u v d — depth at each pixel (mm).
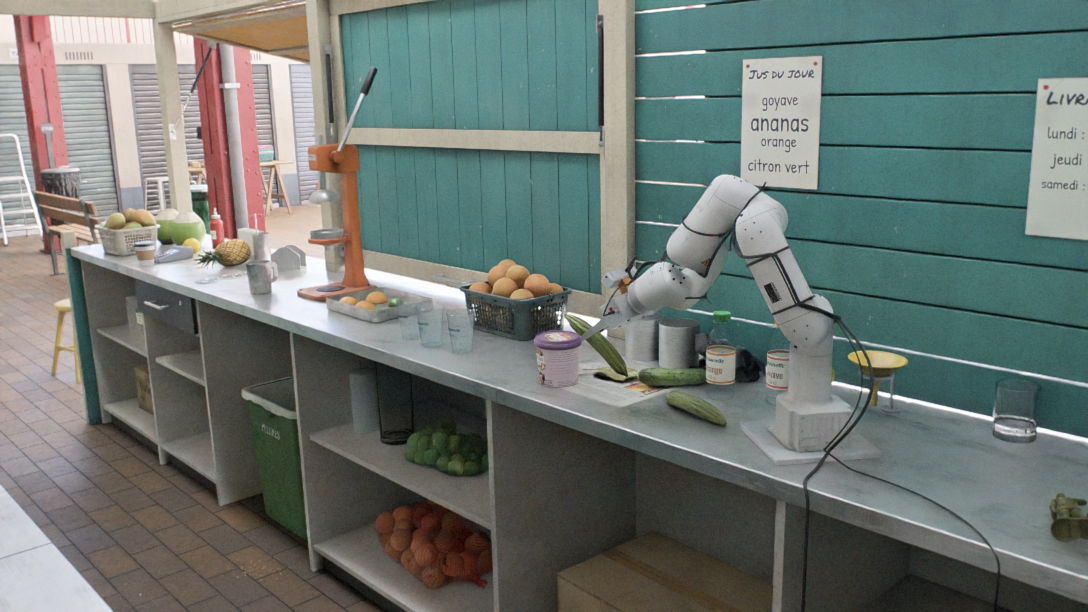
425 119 3199
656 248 2493
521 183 2891
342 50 3505
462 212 3134
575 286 2790
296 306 3114
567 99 2684
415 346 2579
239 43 4815
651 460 2674
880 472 1660
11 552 1475
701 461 1771
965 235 1881
